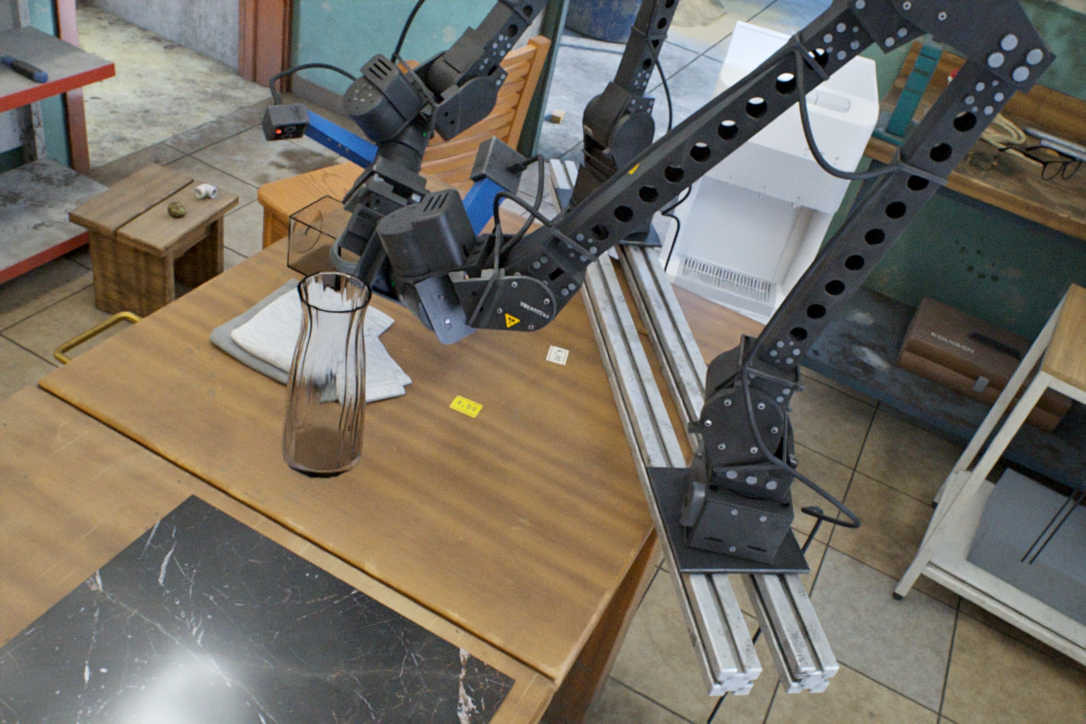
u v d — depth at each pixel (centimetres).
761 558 94.1
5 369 226.8
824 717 199.4
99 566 83.9
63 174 270.1
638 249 138.7
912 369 267.2
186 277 263.8
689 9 551.8
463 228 83.9
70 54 244.4
